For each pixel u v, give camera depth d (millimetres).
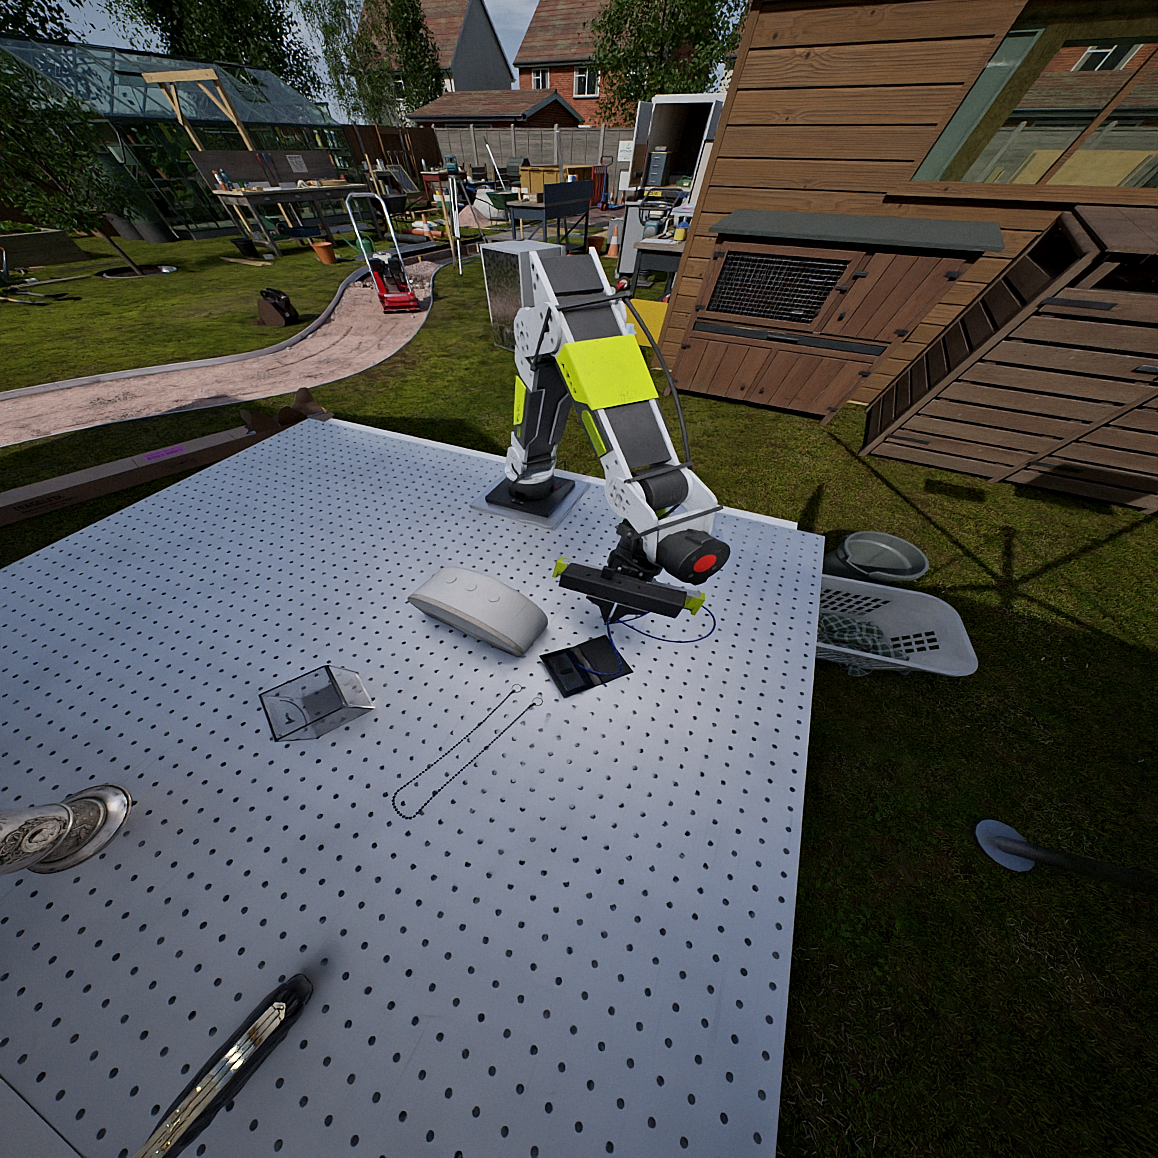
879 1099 719
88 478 1868
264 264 5598
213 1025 297
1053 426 1718
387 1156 259
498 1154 260
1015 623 1449
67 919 337
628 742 441
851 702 1237
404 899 347
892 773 1095
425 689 482
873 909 898
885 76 1544
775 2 1505
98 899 346
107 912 340
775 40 1573
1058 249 1684
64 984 311
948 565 1637
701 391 2592
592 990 311
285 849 371
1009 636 1408
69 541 654
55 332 3524
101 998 306
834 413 2373
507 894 350
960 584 1578
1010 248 1802
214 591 584
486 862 366
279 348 3410
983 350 1597
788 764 426
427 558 634
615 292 4443
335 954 324
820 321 1986
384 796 404
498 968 319
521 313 334
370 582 598
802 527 1806
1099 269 1292
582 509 723
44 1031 294
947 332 2060
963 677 1295
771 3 1510
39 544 1683
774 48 1594
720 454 2230
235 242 5628
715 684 489
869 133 1680
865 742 1154
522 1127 267
